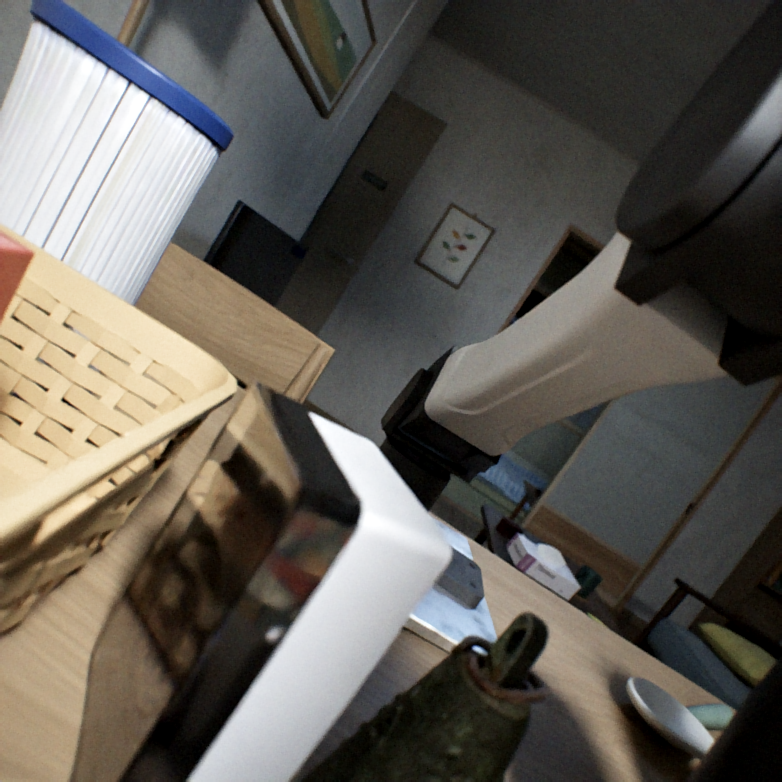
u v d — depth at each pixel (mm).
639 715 439
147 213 297
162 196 299
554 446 6349
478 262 3563
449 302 3608
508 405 307
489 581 528
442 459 428
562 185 3461
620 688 470
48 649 188
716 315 207
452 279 3573
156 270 903
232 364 925
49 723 166
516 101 3433
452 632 361
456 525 3367
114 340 259
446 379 363
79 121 262
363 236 3477
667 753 404
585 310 223
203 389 258
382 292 3644
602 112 3108
